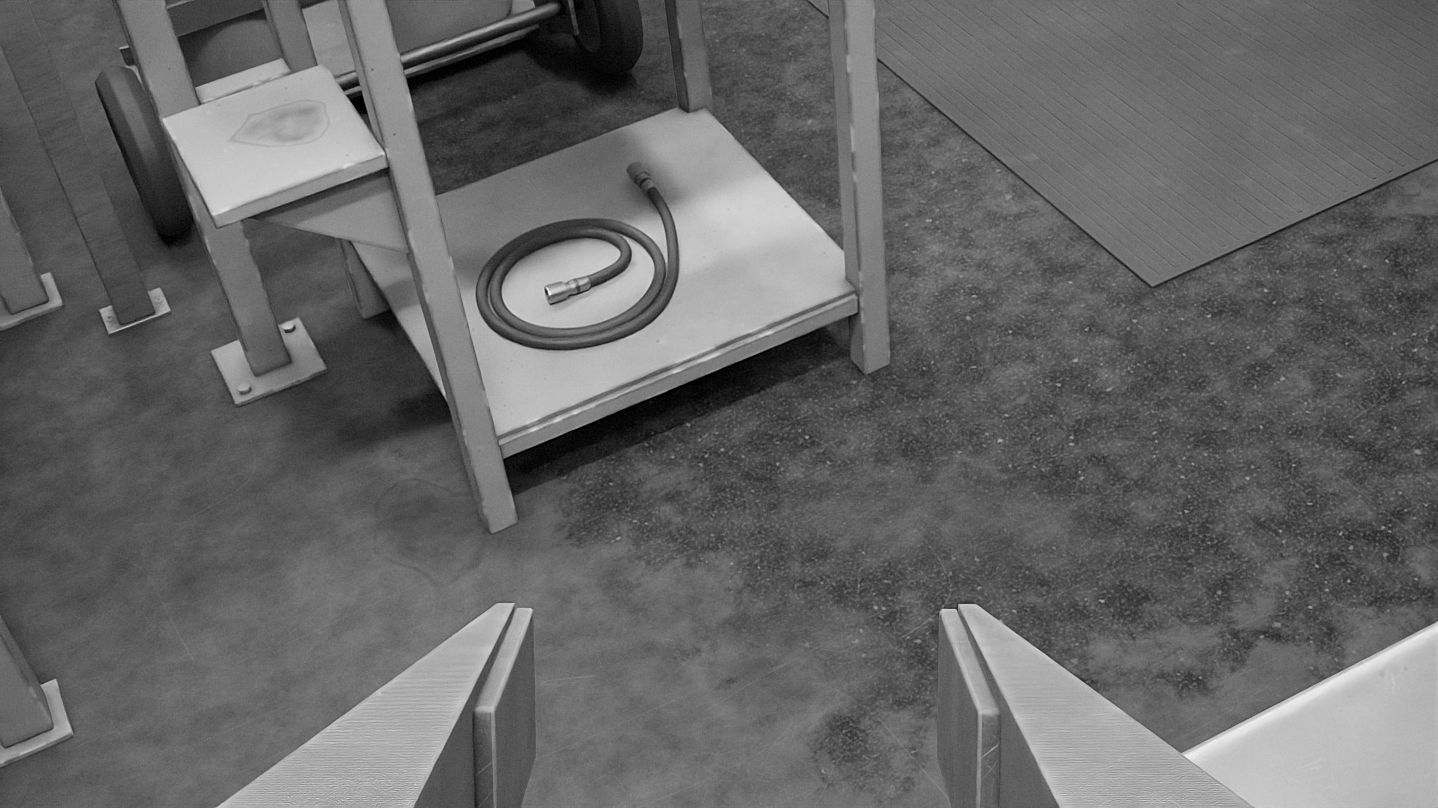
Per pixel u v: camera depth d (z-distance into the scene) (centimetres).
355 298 194.4
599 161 193.4
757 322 171.5
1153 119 205.3
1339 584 154.7
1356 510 160.5
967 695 16.9
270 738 154.9
